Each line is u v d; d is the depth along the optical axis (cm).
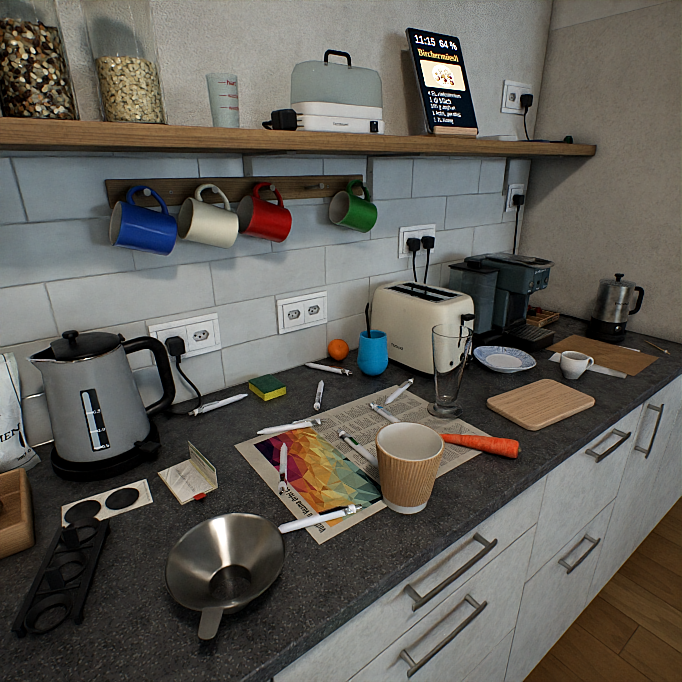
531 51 137.0
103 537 60.9
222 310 99.2
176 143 63.9
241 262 98.5
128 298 86.4
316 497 70.6
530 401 96.2
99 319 84.3
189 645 48.9
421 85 101.4
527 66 138.0
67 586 53.6
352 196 102.4
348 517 66.5
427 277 138.0
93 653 48.2
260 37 87.4
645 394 102.9
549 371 113.3
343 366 117.0
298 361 116.8
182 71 81.0
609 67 128.0
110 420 74.1
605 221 138.5
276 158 96.3
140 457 78.3
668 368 114.5
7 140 52.7
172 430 89.0
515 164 147.8
